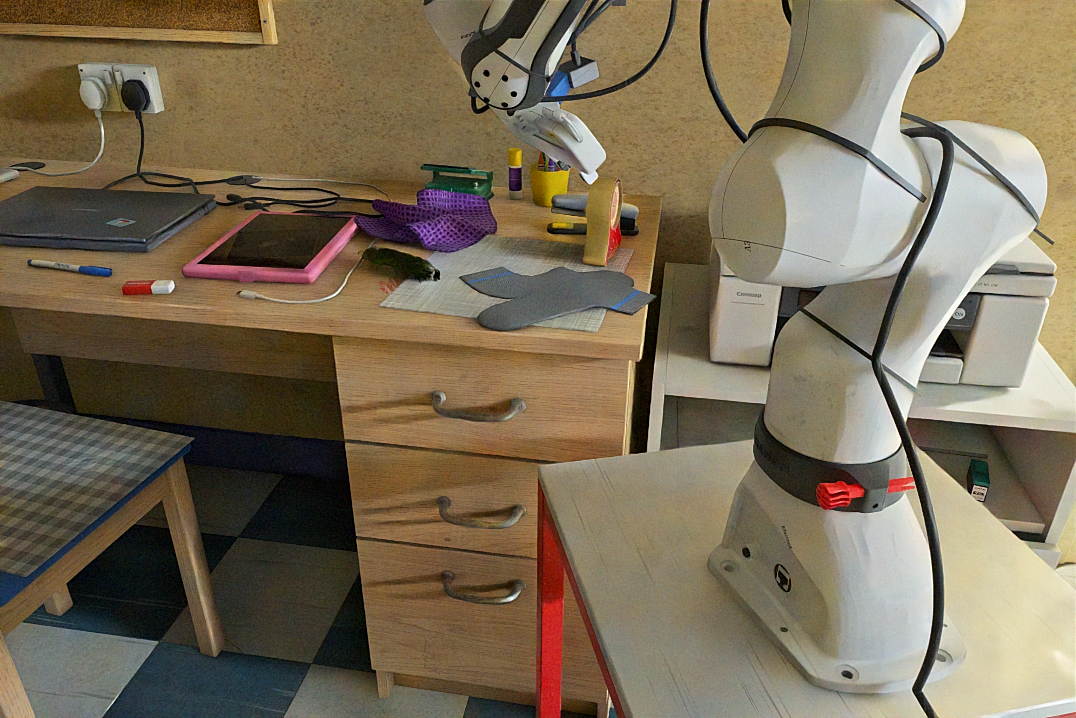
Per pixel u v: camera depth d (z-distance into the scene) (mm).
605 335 1025
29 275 1177
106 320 1727
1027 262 1091
